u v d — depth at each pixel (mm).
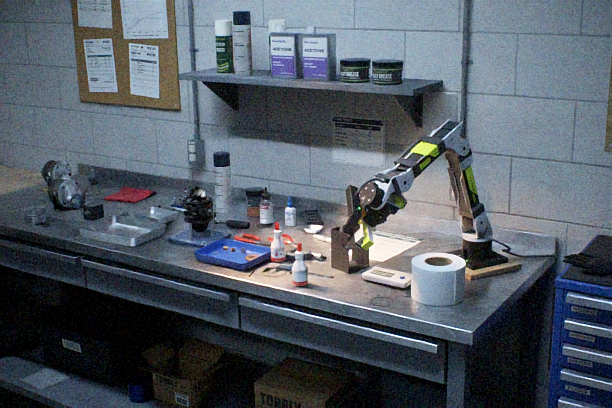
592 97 2560
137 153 3708
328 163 3159
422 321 2203
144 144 3671
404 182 2305
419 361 2274
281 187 3310
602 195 2616
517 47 2652
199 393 3195
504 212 2813
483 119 2774
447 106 2834
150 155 3667
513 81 2686
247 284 2513
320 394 2878
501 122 2742
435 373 2255
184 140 3534
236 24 2989
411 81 2804
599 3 2482
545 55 2609
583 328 2236
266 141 3295
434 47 2808
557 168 2675
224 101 3265
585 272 2280
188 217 2878
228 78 3018
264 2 3142
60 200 3216
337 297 2371
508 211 2804
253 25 3195
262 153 3321
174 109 3507
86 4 3643
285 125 3226
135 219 3052
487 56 2714
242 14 2975
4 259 3222
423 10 2798
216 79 3050
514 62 2669
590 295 2228
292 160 3248
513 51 2662
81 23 3689
